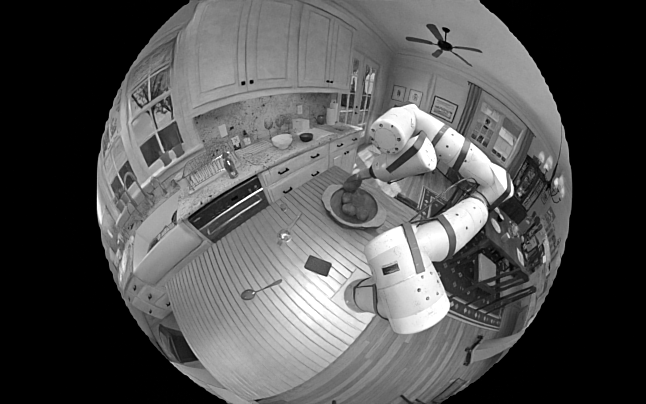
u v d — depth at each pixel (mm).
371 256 213
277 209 740
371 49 1474
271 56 542
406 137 256
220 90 455
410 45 1329
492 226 659
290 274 479
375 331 664
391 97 2788
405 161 281
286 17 330
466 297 681
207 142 736
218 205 609
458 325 442
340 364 407
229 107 745
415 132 311
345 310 371
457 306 643
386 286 165
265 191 943
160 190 439
